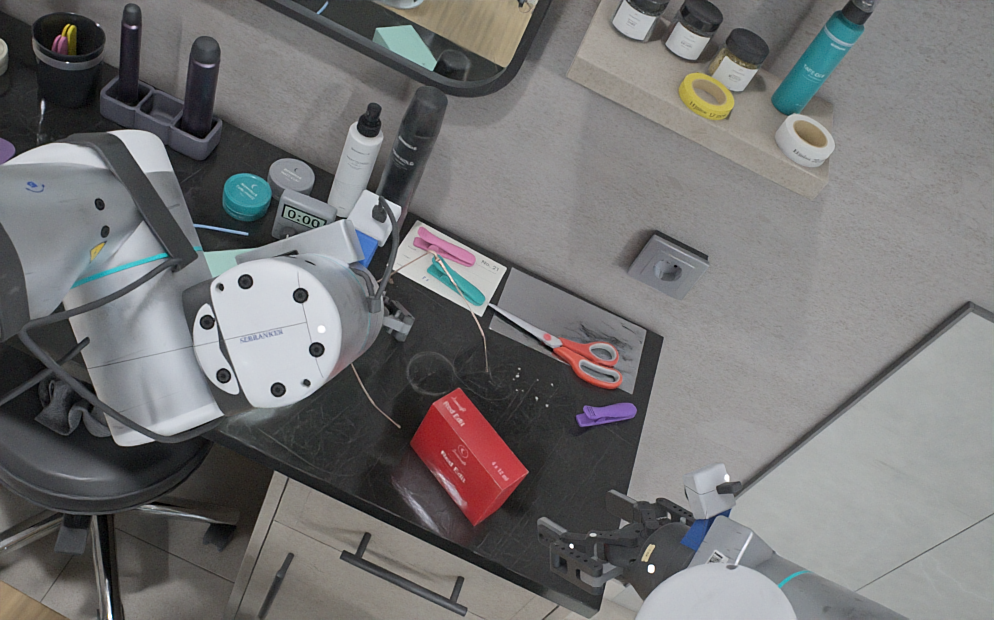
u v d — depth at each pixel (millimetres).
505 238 1330
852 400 1333
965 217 1084
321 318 586
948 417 1298
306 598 1322
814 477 1474
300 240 728
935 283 1161
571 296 1336
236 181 1214
